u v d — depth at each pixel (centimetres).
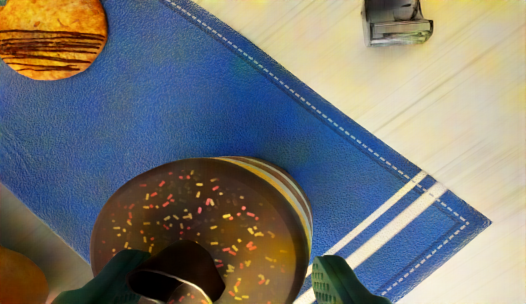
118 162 21.9
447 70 18.9
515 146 18.2
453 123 18.8
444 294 18.8
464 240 18.3
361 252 19.3
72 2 21.2
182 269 10.7
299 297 19.8
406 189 18.8
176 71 21.3
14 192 23.3
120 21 22.0
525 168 18.1
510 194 18.3
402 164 18.9
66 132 22.6
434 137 18.9
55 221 22.7
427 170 19.0
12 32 21.5
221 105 20.8
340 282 11.0
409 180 18.8
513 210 18.2
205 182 12.8
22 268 19.8
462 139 18.7
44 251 23.1
